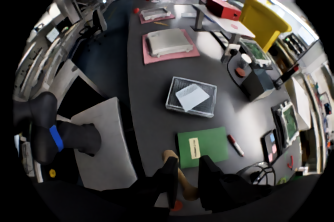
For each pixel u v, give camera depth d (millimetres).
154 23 747
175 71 563
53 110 189
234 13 341
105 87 1497
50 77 801
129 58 599
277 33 807
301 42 703
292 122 433
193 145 438
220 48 641
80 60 1772
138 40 659
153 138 458
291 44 918
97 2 2033
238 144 446
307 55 696
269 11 475
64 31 1103
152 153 437
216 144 438
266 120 482
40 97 137
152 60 574
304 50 685
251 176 360
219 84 543
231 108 502
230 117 488
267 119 484
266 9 488
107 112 522
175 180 63
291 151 401
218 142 441
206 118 486
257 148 434
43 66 707
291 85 646
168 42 580
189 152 429
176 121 482
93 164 427
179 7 919
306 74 742
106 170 424
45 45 751
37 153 94
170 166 62
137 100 510
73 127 300
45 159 116
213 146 436
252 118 486
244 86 531
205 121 482
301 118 493
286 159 388
